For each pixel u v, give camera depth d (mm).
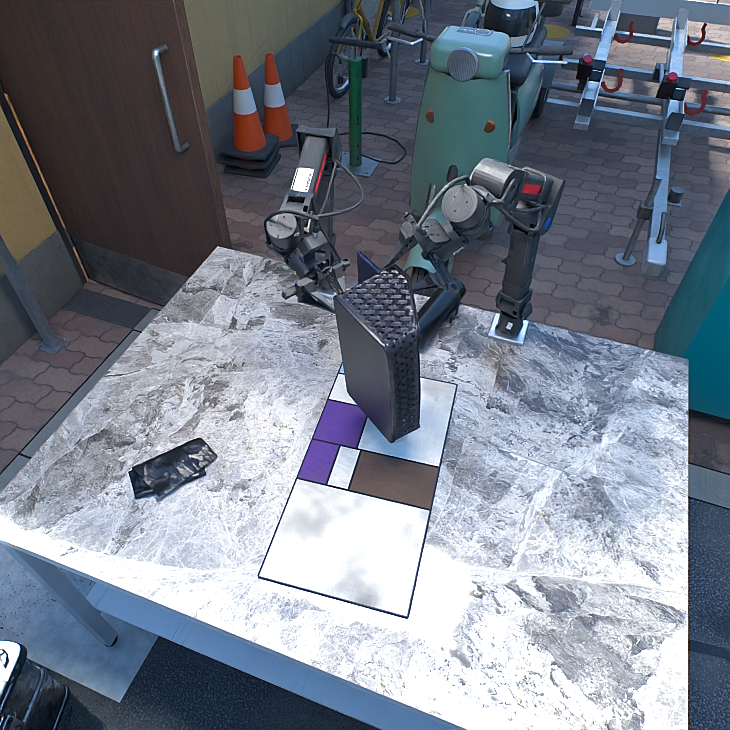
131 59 1817
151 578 1110
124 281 2704
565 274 2886
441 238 982
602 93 3775
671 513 1202
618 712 963
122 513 1200
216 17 3221
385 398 1102
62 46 1907
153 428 1341
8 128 2233
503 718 957
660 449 1306
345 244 3045
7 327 2460
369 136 3814
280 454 1295
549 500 1221
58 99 2083
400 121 3954
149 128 1981
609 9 4125
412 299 1057
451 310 1550
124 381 1435
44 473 1262
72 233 2629
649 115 3223
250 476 1258
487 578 1111
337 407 1380
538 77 2840
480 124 2203
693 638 1756
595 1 4290
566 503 1217
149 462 1256
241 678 1681
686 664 1012
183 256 2379
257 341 1526
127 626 1775
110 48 1825
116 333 2608
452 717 958
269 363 1475
